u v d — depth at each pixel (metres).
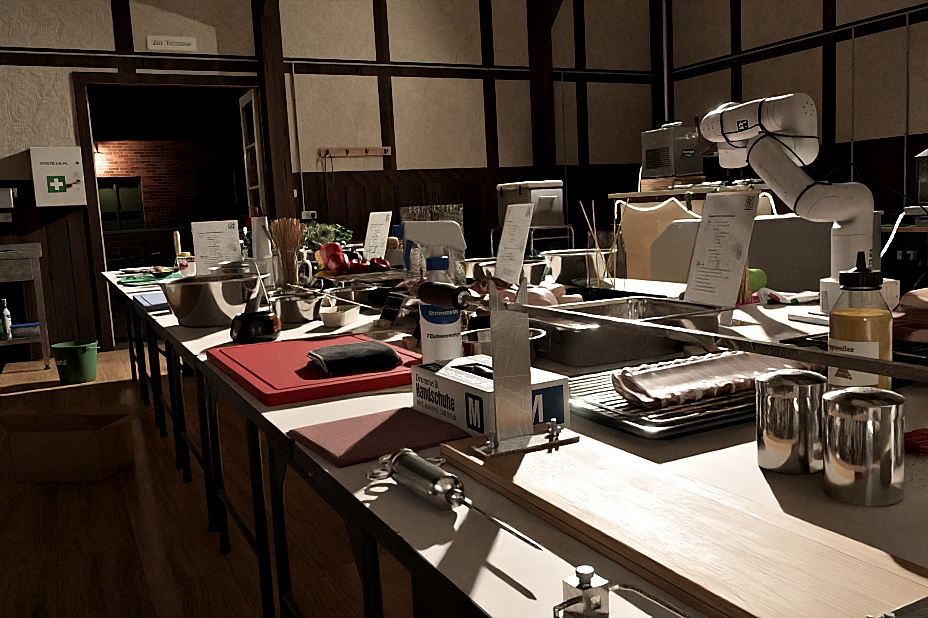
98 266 6.628
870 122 6.907
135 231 10.708
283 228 2.564
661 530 0.643
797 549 0.596
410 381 1.332
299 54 7.242
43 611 2.181
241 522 2.187
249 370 1.431
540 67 8.187
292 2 7.174
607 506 0.700
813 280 3.749
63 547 2.615
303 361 1.487
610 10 8.732
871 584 0.538
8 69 6.230
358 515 0.807
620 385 1.034
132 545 2.601
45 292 6.481
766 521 0.650
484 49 8.077
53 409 4.648
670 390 1.019
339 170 7.504
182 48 6.783
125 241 10.671
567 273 2.826
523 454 0.860
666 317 1.425
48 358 5.999
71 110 6.451
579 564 0.635
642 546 0.616
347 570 2.334
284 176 7.096
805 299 2.029
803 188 1.668
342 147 7.480
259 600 2.179
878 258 3.893
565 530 0.694
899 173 6.721
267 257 2.857
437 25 7.827
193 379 5.323
